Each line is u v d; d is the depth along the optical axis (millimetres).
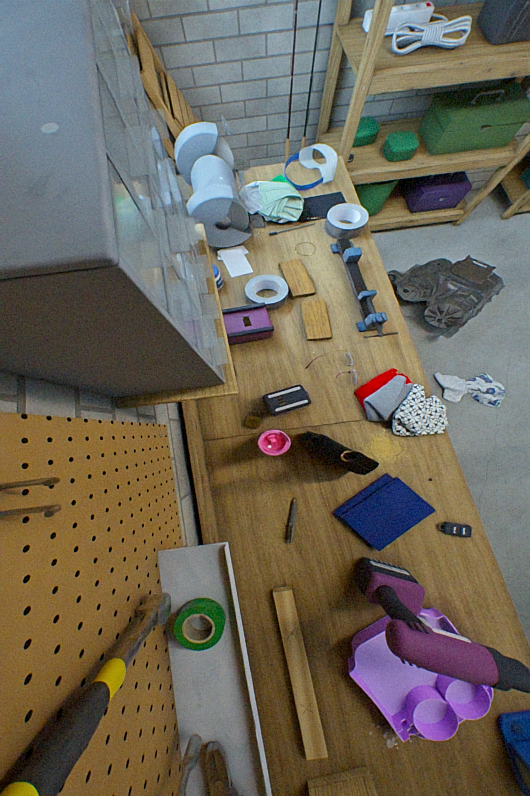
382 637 624
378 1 858
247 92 1330
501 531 1476
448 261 1665
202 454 708
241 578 671
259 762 329
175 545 451
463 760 580
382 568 622
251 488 720
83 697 195
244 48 1178
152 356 243
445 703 593
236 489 720
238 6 1060
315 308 817
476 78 1082
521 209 1858
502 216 1933
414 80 1062
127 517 334
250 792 322
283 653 633
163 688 328
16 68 140
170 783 301
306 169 965
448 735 558
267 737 598
